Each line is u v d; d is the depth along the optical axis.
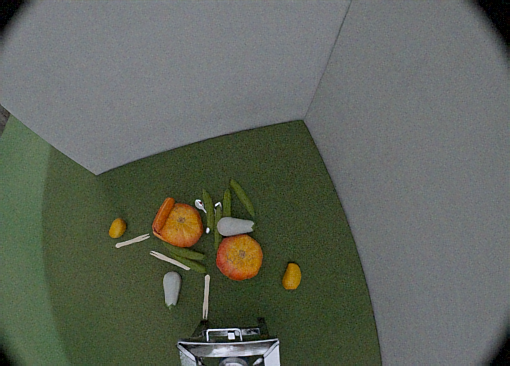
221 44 0.479
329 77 0.662
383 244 0.611
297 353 0.625
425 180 0.383
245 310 0.687
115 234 0.709
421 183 0.400
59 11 0.162
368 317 0.672
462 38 0.139
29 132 0.969
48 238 0.722
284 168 0.887
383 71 0.403
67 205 0.795
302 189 0.857
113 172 0.852
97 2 0.208
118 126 0.641
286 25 0.454
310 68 0.659
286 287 0.677
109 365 0.541
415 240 0.448
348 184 0.776
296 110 0.923
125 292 0.675
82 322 0.602
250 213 0.800
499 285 0.145
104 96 0.484
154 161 0.877
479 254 0.220
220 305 0.690
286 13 0.410
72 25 0.220
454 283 0.290
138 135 0.741
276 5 0.380
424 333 0.373
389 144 0.488
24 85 0.253
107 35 0.307
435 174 0.346
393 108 0.426
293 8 0.395
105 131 0.630
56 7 0.147
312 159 0.908
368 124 0.554
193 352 0.416
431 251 0.384
